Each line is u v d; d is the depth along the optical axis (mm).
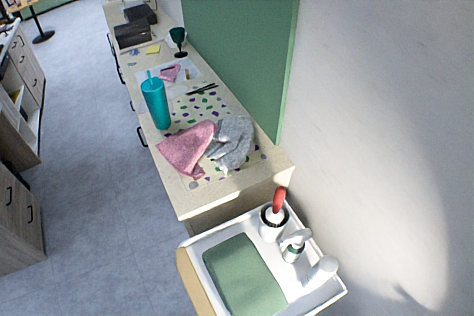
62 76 2954
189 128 1029
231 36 946
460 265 403
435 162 411
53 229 1714
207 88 1189
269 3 652
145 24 1436
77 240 1670
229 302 670
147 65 1347
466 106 320
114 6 1996
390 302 658
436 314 487
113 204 1851
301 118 784
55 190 1924
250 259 740
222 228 831
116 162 2089
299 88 732
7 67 1961
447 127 366
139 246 1657
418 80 387
